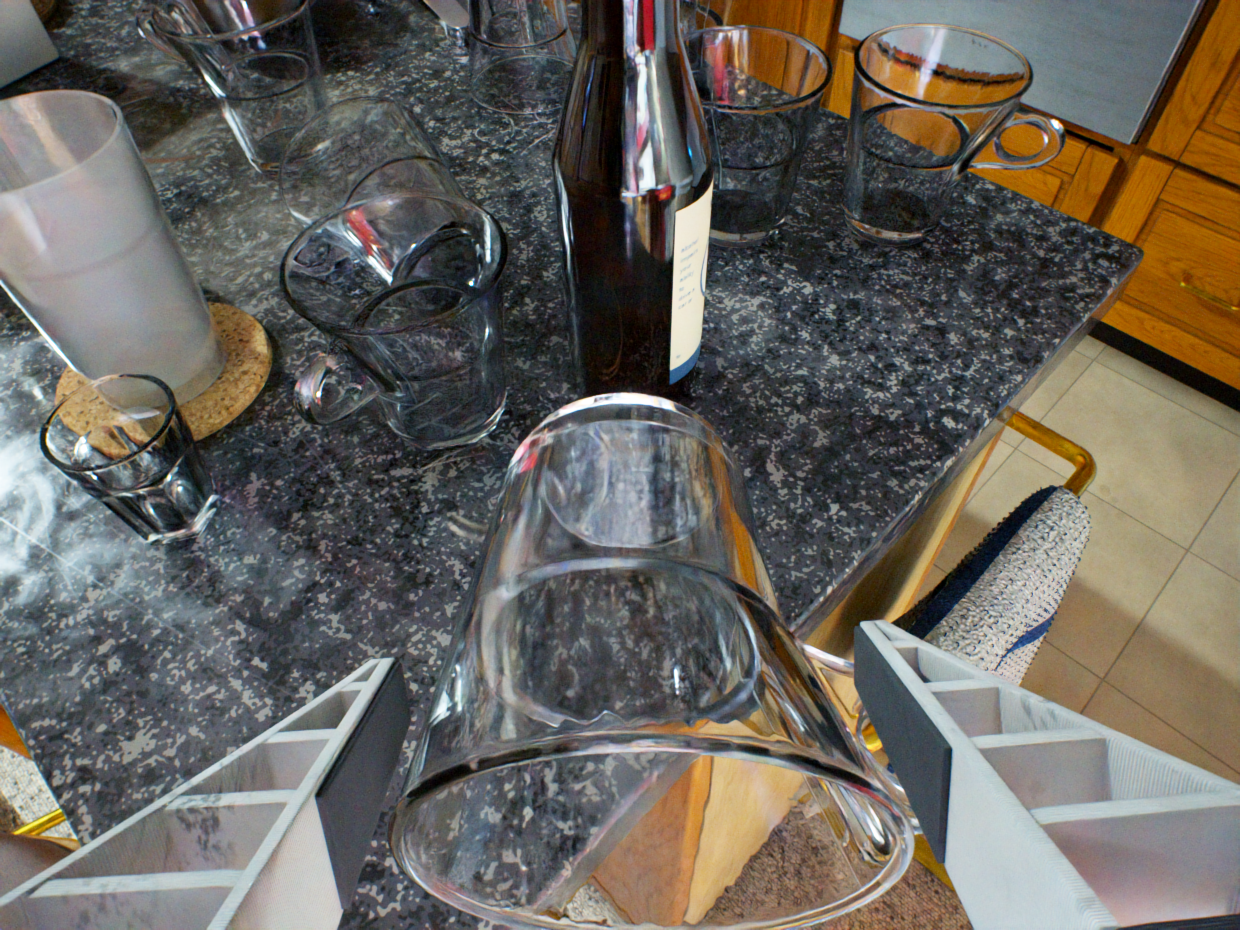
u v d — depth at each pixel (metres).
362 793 0.109
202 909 0.081
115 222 0.473
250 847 0.096
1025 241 0.449
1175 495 1.468
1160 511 1.447
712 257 0.444
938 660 0.118
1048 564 0.455
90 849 0.087
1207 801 0.081
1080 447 0.514
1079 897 0.070
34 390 0.391
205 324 0.408
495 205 0.476
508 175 0.494
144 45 0.611
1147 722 1.215
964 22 1.434
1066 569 0.468
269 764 0.109
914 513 0.362
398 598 0.319
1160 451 1.530
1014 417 0.531
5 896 0.080
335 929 0.098
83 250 0.457
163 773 0.279
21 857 0.510
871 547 0.334
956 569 0.553
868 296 0.423
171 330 0.406
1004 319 0.411
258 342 0.400
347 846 0.102
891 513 0.341
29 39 0.577
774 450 0.362
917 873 1.097
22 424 0.378
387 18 0.629
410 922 0.250
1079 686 1.252
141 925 0.081
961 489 0.575
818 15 1.629
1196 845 0.082
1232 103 1.225
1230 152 1.263
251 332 0.404
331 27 0.621
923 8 1.470
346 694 0.122
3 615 0.317
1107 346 1.702
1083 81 1.353
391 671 0.128
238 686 0.298
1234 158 1.264
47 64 0.596
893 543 0.366
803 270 0.436
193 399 0.377
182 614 0.316
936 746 0.098
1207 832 0.081
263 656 0.305
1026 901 0.079
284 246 0.456
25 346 0.410
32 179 0.503
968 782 0.092
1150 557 1.390
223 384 0.383
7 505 0.349
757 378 0.388
